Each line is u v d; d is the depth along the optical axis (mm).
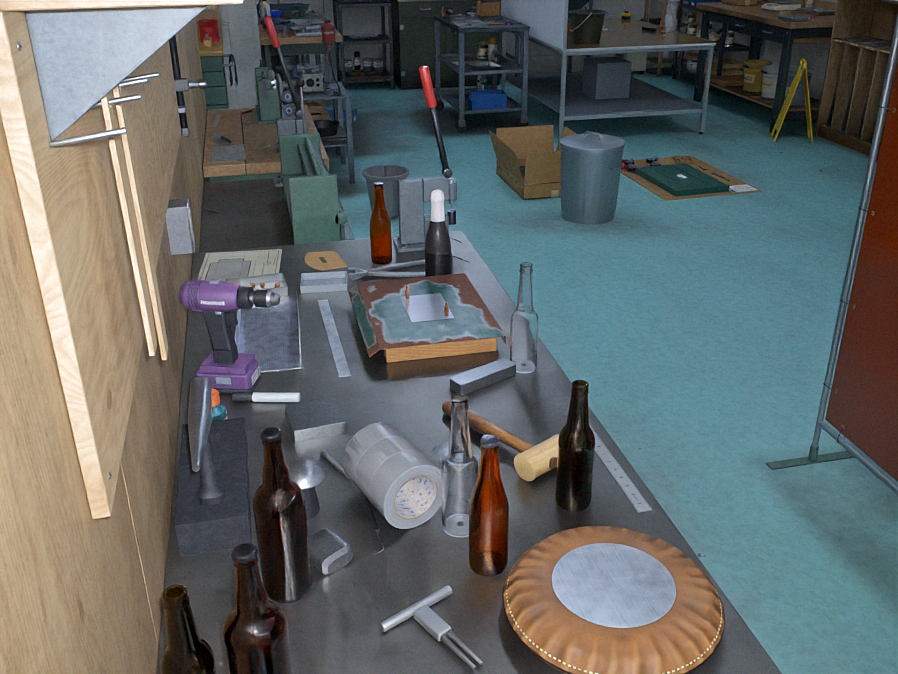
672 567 1265
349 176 6267
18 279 725
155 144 1694
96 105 940
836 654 2349
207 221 3085
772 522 2847
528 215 5626
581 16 7066
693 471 3103
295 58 8856
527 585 1238
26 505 680
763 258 4928
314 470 1439
